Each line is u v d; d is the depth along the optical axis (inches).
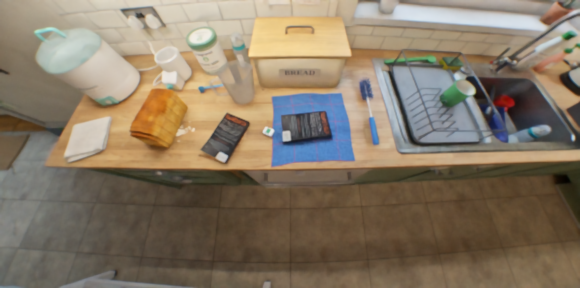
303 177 35.78
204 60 26.90
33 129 65.20
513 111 34.01
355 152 24.37
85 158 23.67
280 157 24.00
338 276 46.46
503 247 48.55
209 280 45.71
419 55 32.88
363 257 48.41
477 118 27.05
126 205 53.60
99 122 25.78
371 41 31.52
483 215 52.60
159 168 23.65
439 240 49.86
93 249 47.91
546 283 44.24
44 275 44.54
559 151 24.41
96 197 54.41
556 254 47.28
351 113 26.99
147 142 23.28
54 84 39.50
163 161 23.64
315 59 23.37
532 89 30.85
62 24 25.99
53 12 24.12
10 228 49.48
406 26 28.16
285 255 48.73
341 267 47.40
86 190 55.30
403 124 26.43
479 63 32.20
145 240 49.48
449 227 51.34
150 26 26.15
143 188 56.04
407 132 25.87
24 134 63.95
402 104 27.44
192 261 47.58
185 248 48.95
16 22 24.96
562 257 46.88
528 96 31.49
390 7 26.41
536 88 30.26
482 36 29.37
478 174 43.57
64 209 52.49
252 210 53.90
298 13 26.77
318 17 26.28
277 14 26.88
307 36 24.24
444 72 30.82
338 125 26.07
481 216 52.49
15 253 46.57
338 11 26.63
